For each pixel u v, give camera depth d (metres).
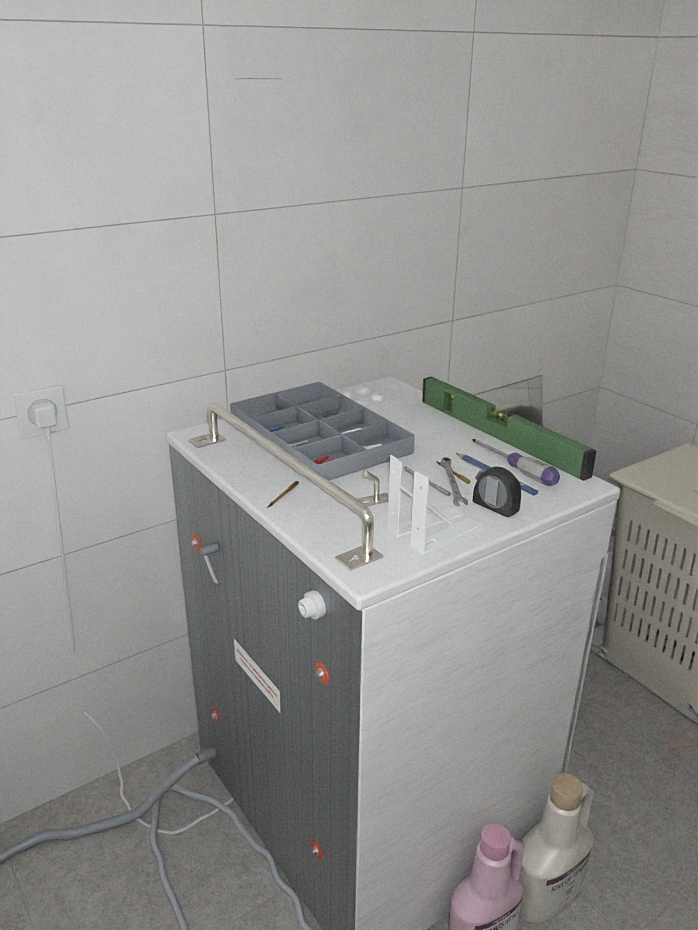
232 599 1.389
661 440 2.202
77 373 1.409
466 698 1.243
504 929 1.425
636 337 2.182
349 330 1.720
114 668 1.708
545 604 1.270
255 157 1.444
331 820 1.277
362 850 1.240
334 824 1.271
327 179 1.547
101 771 1.799
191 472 1.394
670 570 1.886
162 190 1.370
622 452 2.323
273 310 1.591
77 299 1.359
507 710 1.332
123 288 1.397
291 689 1.274
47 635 1.581
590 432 2.393
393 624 1.066
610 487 1.270
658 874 1.602
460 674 1.207
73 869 1.602
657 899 1.555
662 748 1.893
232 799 1.745
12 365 1.339
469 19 1.591
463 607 1.143
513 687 1.314
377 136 1.574
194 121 1.356
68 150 1.260
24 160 1.230
